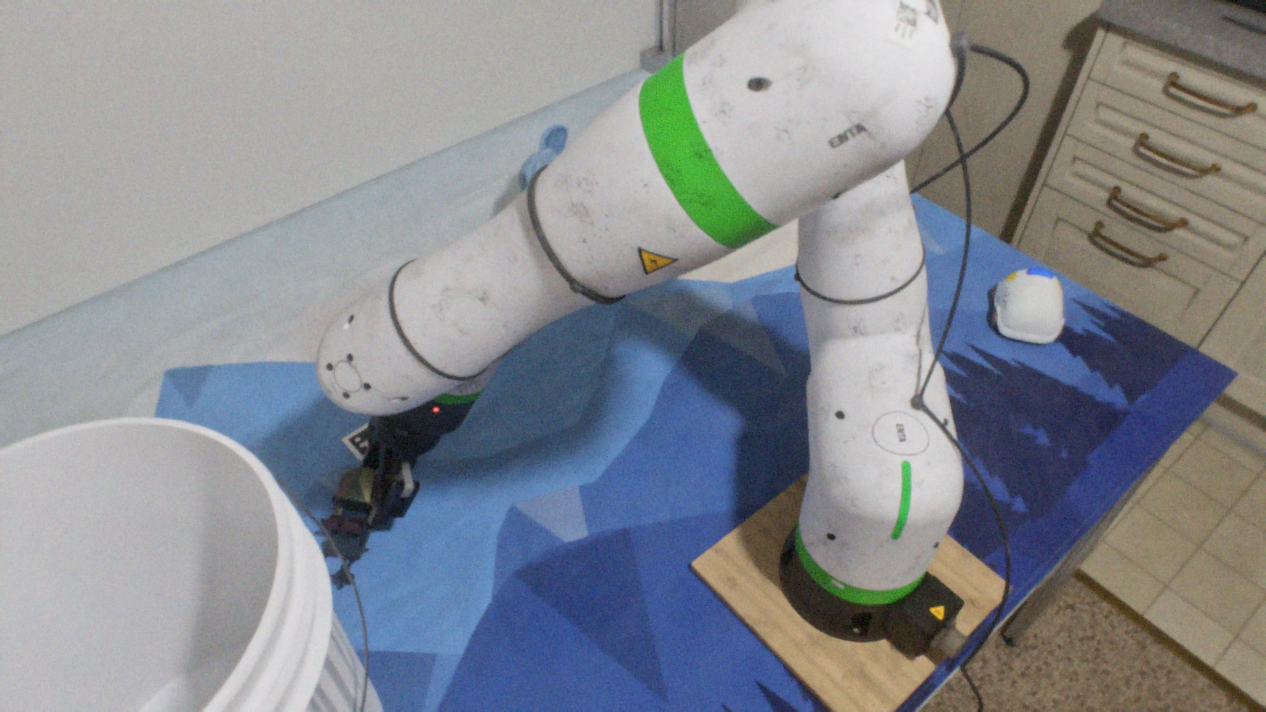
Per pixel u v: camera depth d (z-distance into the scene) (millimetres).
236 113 1226
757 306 1218
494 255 579
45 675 711
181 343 1179
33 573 673
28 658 692
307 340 1180
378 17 1282
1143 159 1877
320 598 620
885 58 423
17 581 664
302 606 561
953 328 1183
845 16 426
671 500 994
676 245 514
